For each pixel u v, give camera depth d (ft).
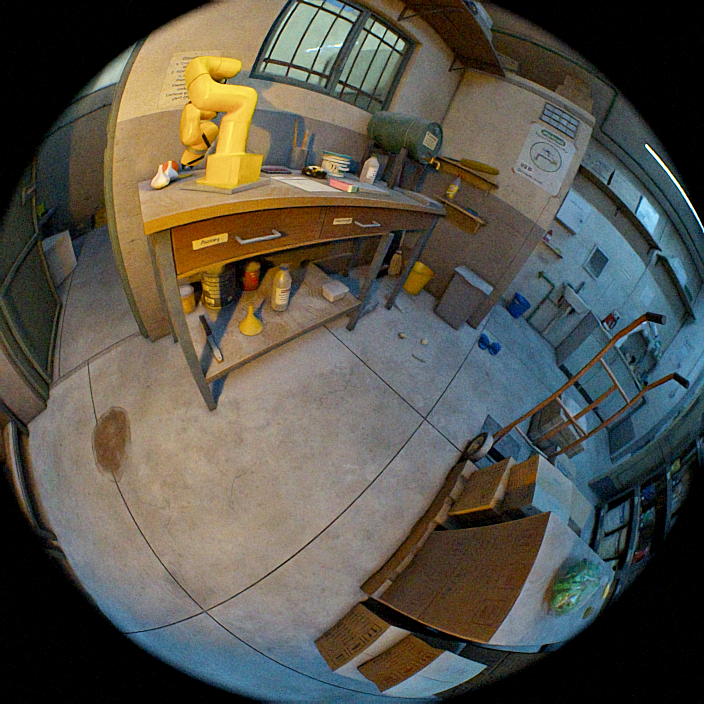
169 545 1.449
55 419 1.381
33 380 1.024
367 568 2.045
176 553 1.418
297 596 1.564
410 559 1.934
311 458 2.981
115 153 0.925
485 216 4.969
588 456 4.347
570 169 2.620
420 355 5.065
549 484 1.645
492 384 5.165
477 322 6.489
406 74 2.393
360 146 3.583
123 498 1.534
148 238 1.978
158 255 1.173
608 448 4.943
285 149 2.726
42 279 1.508
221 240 1.524
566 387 2.279
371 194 2.525
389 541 2.379
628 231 3.569
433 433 3.793
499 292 5.641
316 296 4.072
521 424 4.520
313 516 2.428
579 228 5.311
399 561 1.953
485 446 3.131
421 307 6.459
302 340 4.380
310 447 3.088
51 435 1.164
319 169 2.463
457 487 2.761
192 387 3.062
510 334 7.399
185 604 0.883
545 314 8.304
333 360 4.277
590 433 2.069
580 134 1.723
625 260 4.265
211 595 1.183
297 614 1.350
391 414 3.844
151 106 0.804
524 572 0.674
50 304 1.961
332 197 1.911
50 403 1.430
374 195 2.529
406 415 3.910
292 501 2.494
